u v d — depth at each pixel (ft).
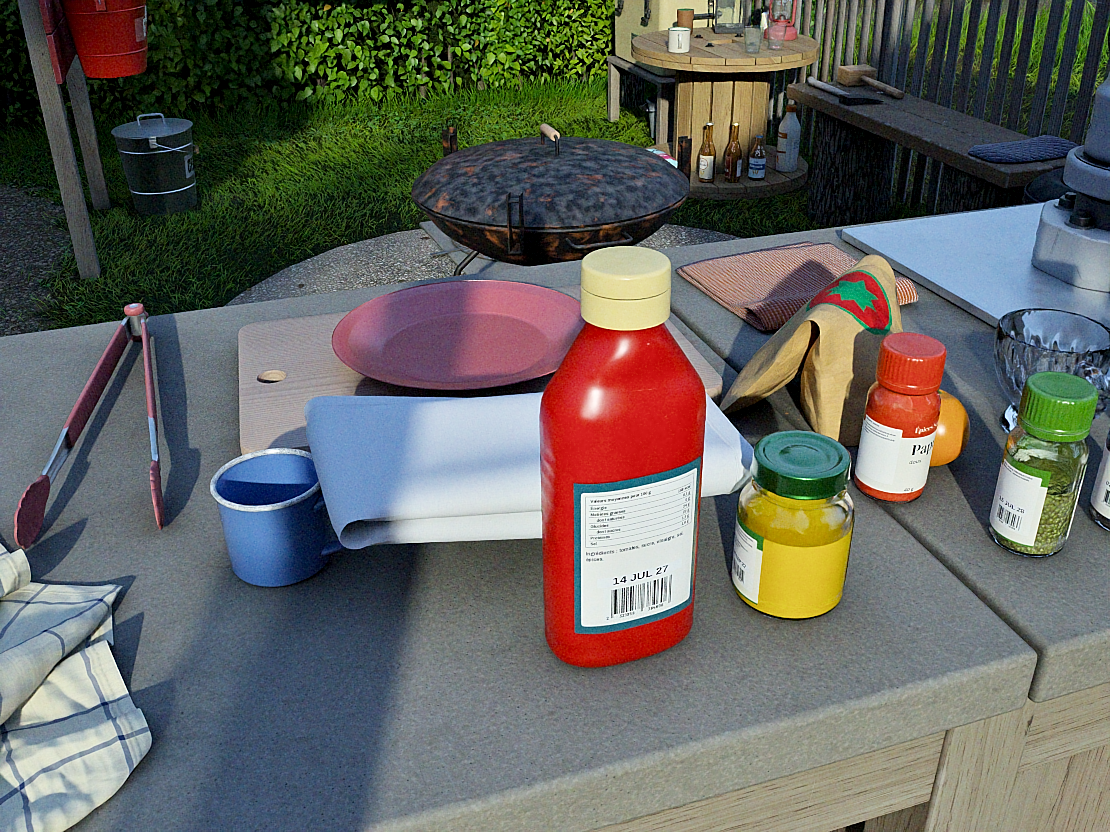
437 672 1.745
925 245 3.364
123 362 2.802
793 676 1.723
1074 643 1.781
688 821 1.851
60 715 1.659
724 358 2.802
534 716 1.655
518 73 18.901
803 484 1.717
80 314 10.377
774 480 1.738
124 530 2.117
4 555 2.033
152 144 12.588
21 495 2.236
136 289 10.930
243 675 1.744
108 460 2.358
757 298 3.029
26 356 2.847
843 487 1.751
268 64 17.369
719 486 1.923
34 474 2.310
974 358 2.739
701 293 3.148
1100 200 3.026
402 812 1.493
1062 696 2.035
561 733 1.622
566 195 8.111
